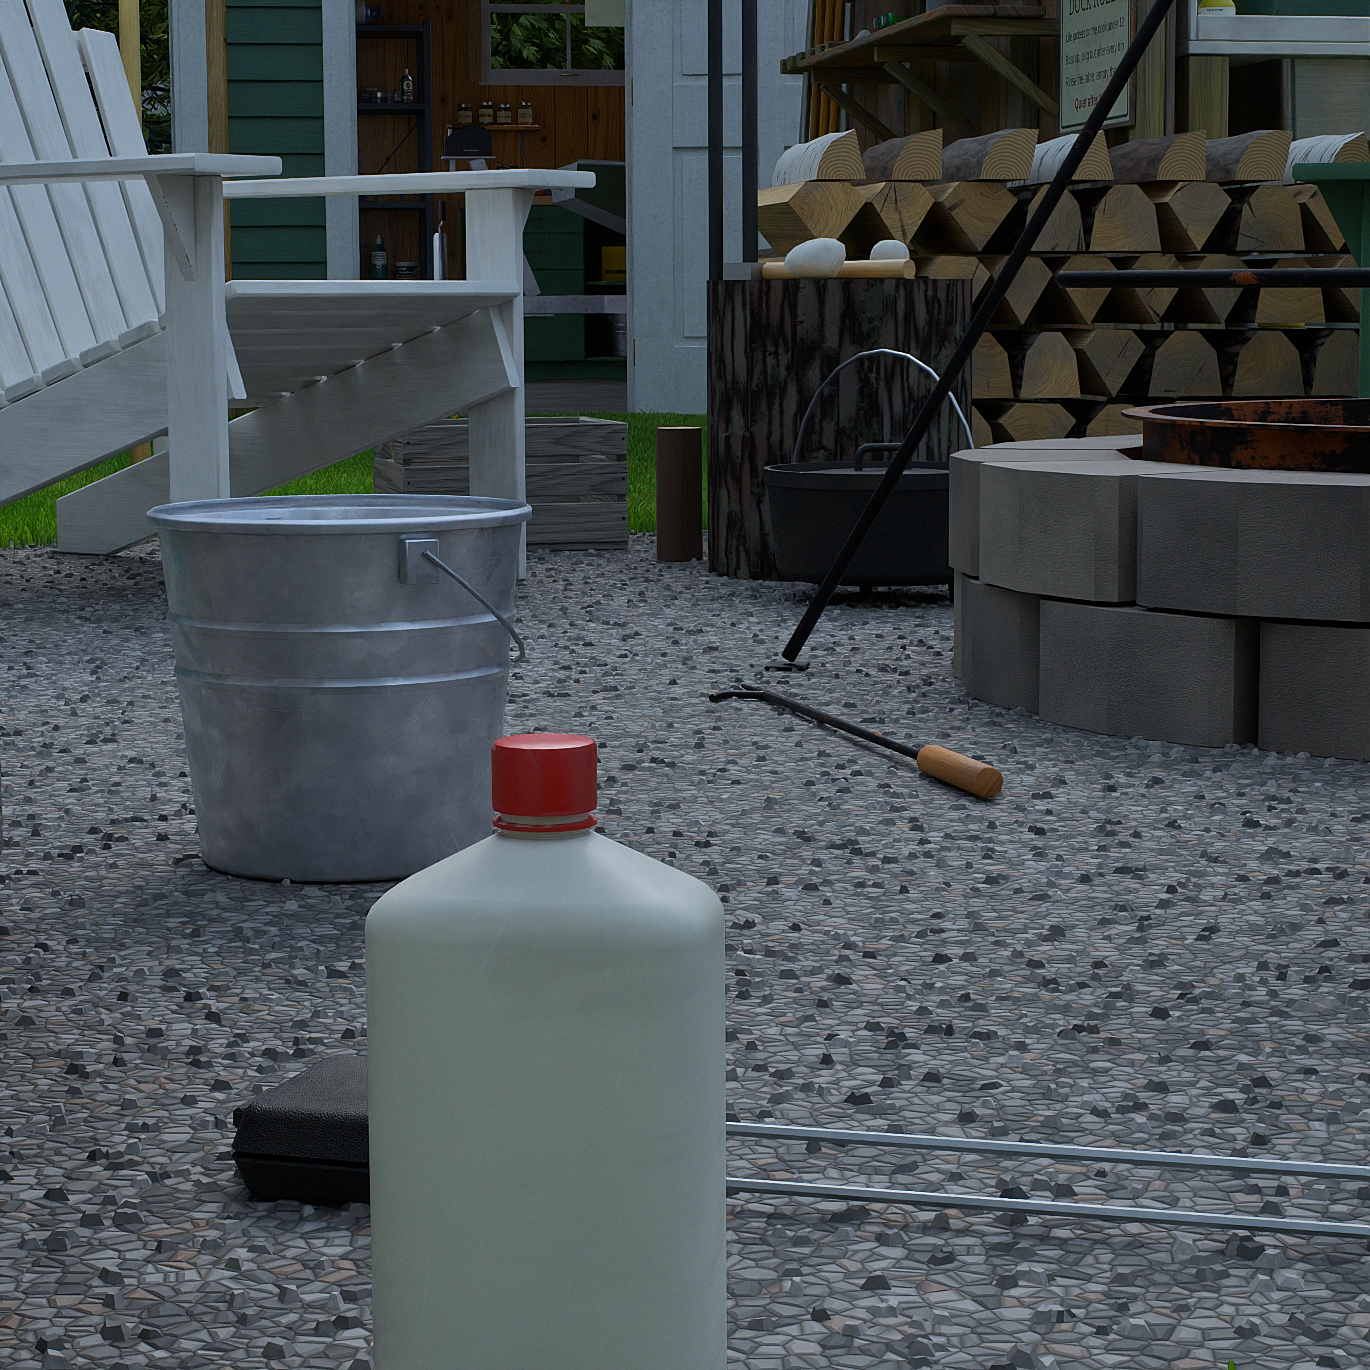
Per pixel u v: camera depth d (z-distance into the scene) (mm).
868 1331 1166
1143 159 5003
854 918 1943
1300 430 2797
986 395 4897
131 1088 1532
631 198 9906
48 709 2961
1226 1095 1507
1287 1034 1631
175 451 3829
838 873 2096
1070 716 2800
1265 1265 1239
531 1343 957
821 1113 1479
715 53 5086
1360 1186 1336
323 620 2021
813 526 3866
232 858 2087
